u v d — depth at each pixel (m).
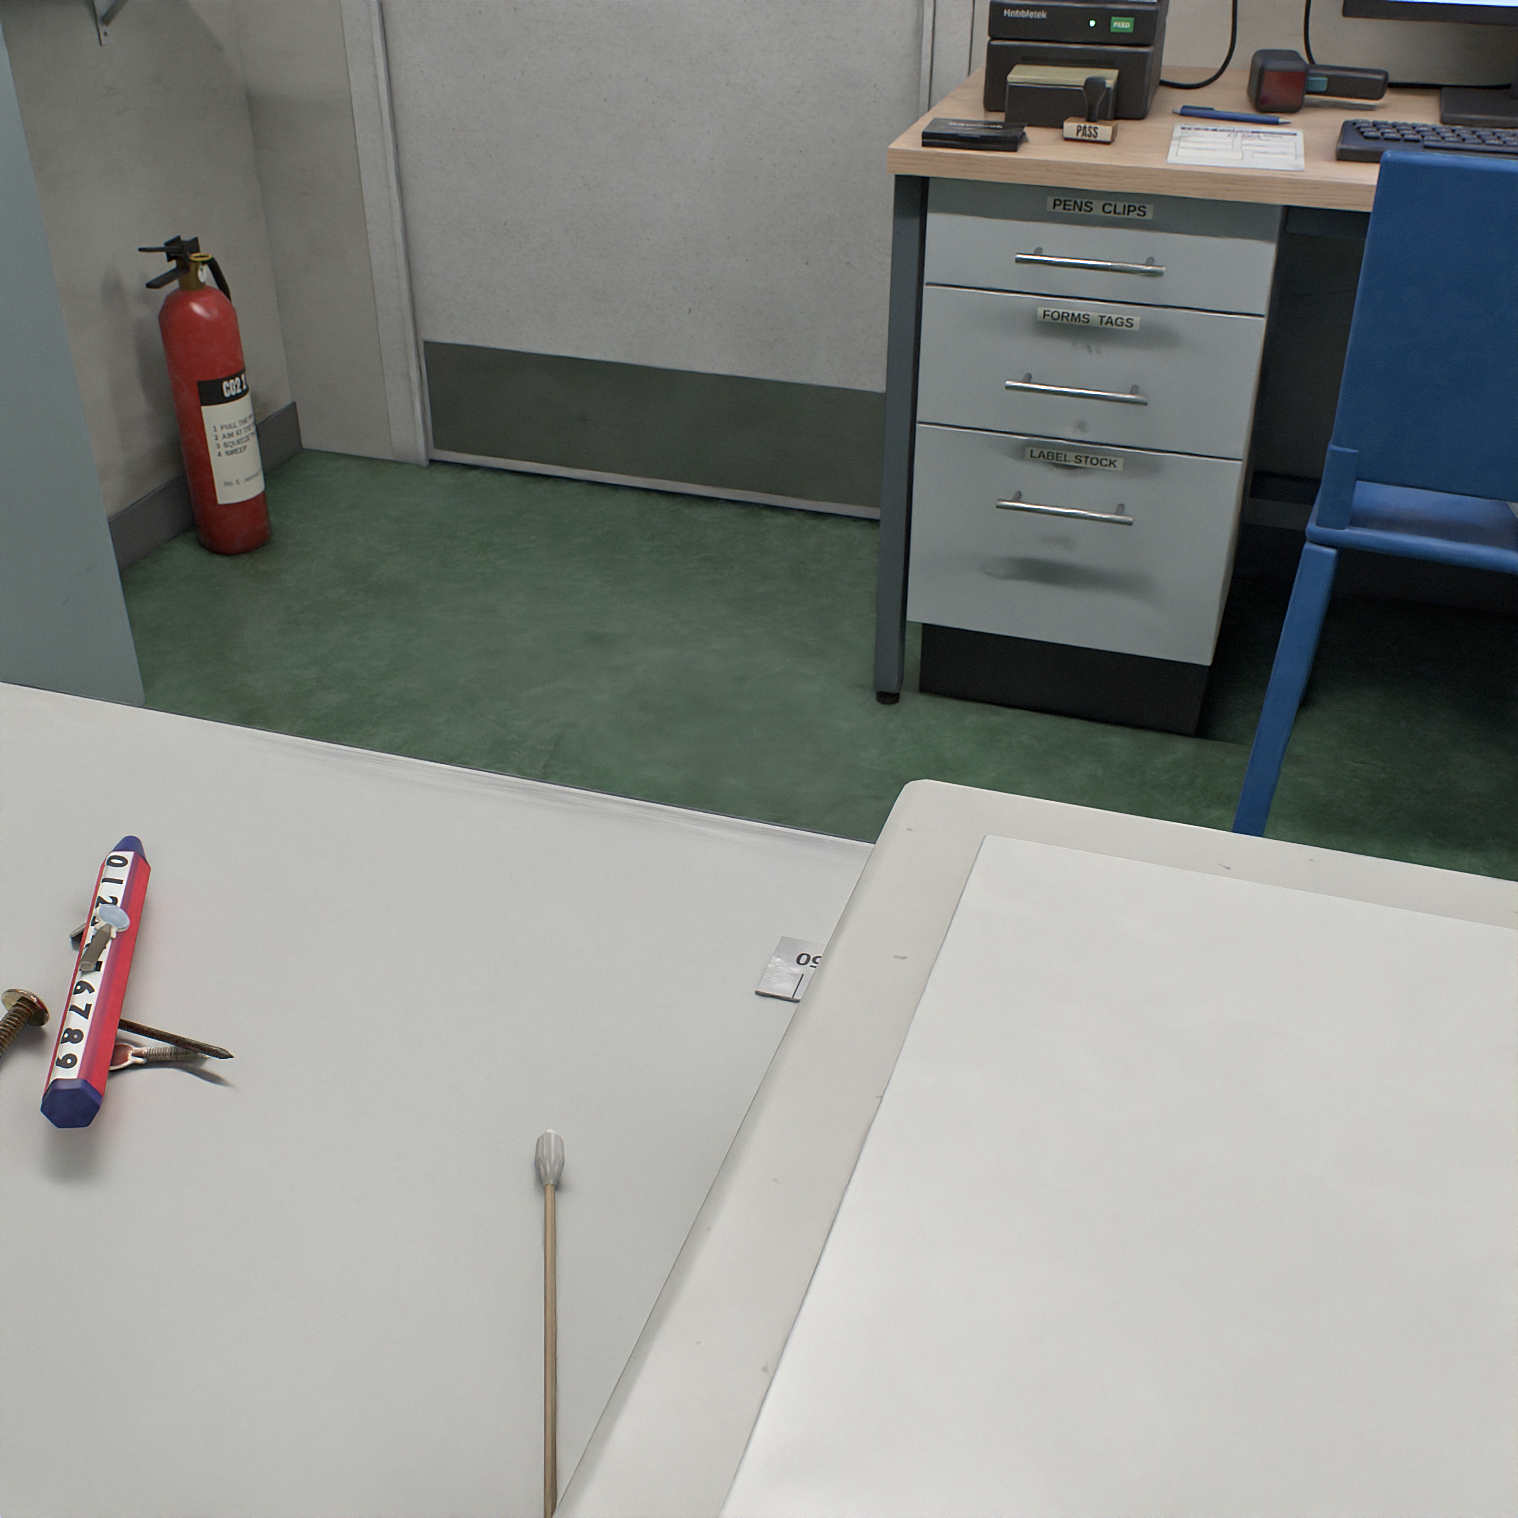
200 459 2.732
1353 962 0.358
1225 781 2.252
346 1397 0.375
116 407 2.700
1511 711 2.404
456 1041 0.472
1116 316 2.039
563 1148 0.432
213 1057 0.467
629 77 2.676
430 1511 0.352
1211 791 2.232
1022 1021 0.342
